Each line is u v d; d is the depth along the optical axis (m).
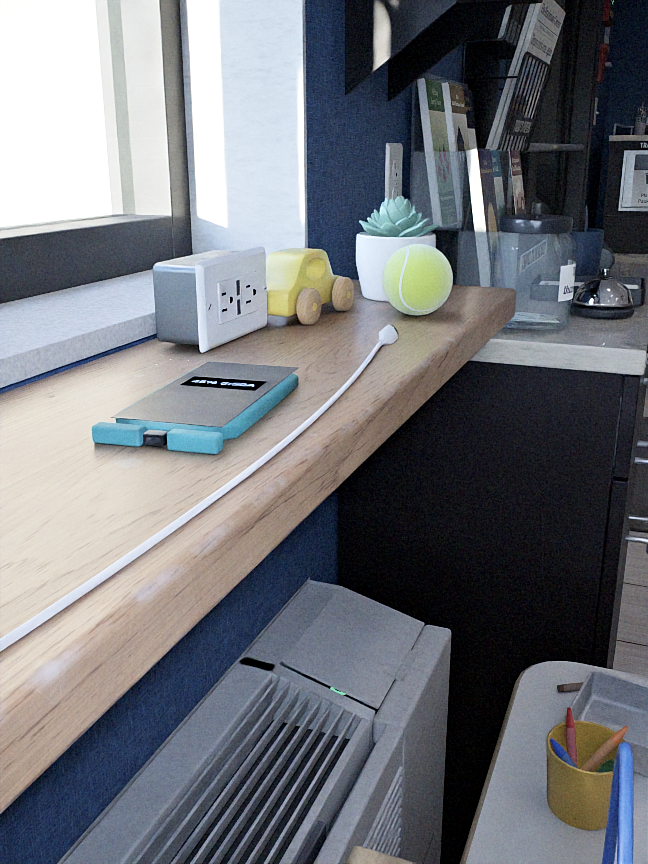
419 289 0.768
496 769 0.825
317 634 1.007
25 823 0.637
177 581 0.324
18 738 0.249
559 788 0.750
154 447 0.452
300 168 0.965
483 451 1.089
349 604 1.078
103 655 0.284
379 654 1.001
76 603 0.297
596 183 4.204
